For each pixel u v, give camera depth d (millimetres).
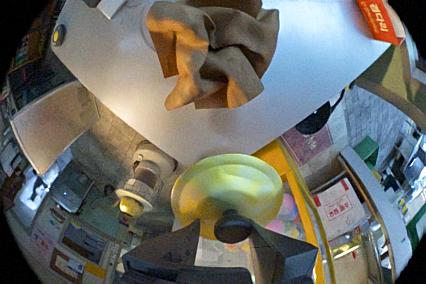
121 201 770
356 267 709
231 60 116
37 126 279
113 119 1009
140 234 4827
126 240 4442
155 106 203
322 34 107
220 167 107
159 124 225
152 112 210
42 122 322
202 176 108
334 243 1033
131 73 164
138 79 172
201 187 109
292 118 204
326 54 126
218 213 112
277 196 119
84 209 1592
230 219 88
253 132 228
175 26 75
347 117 859
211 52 134
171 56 126
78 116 691
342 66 129
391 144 942
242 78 121
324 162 1237
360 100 721
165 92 188
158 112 210
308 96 176
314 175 1385
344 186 895
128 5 87
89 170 1645
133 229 4267
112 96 187
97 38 111
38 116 275
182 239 67
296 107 191
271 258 50
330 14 77
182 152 265
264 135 230
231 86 128
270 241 60
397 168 983
